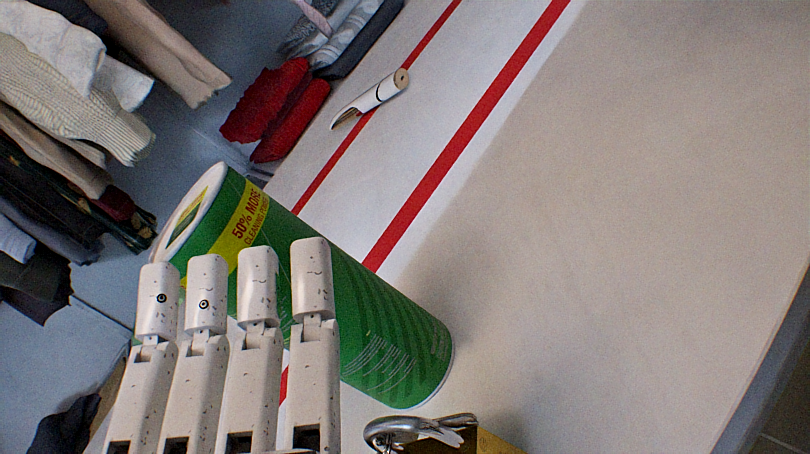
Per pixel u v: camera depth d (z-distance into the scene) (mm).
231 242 246
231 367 164
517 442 260
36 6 749
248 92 1445
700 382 210
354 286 288
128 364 169
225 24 1468
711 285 232
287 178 795
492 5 624
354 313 284
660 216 277
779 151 241
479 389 299
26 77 801
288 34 1312
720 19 325
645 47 368
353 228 535
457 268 379
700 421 200
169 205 1488
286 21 1551
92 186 978
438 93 581
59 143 1008
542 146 390
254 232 253
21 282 832
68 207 976
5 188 879
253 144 1574
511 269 339
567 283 298
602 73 388
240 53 1505
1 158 904
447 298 367
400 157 554
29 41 777
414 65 690
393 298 309
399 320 304
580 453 232
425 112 576
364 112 699
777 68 268
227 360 178
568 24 467
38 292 849
